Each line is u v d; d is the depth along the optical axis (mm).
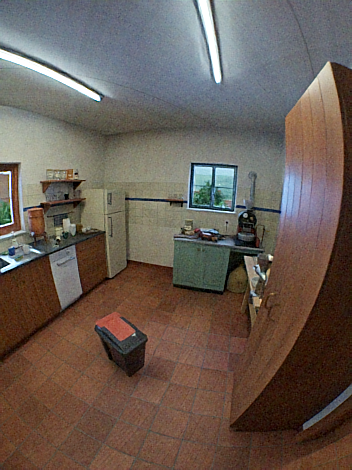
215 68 973
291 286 628
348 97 239
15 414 526
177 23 554
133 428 771
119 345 1126
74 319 1885
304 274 529
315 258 466
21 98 1071
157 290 2769
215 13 438
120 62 957
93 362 1340
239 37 616
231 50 772
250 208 2479
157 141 2889
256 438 639
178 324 2028
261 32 514
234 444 627
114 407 927
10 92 877
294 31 401
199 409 969
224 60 910
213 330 1926
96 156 2979
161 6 404
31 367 1047
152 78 1254
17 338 1185
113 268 2995
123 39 680
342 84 230
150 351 1587
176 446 649
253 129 2404
